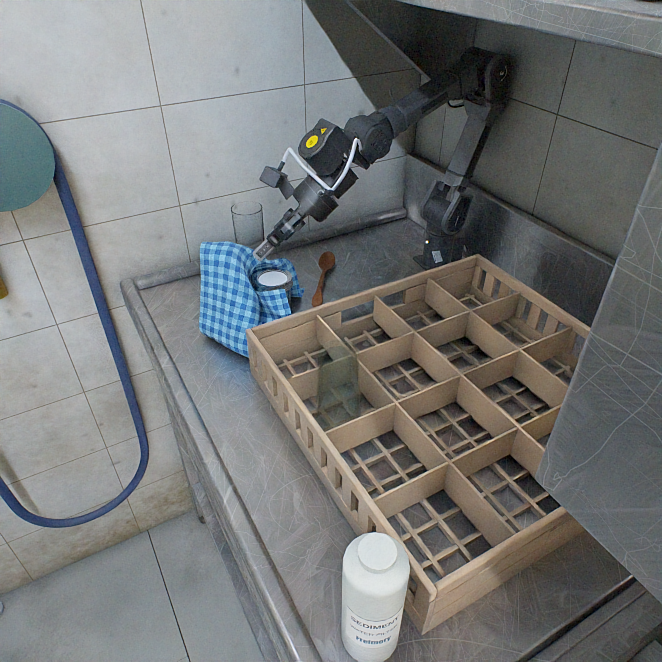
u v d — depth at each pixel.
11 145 0.852
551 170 1.009
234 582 1.315
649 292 0.180
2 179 0.871
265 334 0.904
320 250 1.281
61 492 1.394
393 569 0.492
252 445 0.822
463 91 0.975
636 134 0.847
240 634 1.410
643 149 0.845
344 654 0.593
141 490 1.536
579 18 0.526
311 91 1.135
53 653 1.375
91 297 1.143
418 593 0.579
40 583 1.516
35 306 1.095
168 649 1.382
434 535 0.705
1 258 1.013
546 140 0.998
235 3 0.972
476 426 0.851
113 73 0.938
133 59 0.941
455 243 1.190
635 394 0.197
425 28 1.029
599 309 0.199
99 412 1.316
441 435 0.837
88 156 0.991
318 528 0.713
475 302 1.096
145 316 1.040
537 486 0.764
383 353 0.891
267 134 1.139
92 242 1.081
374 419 0.768
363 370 0.833
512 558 0.617
